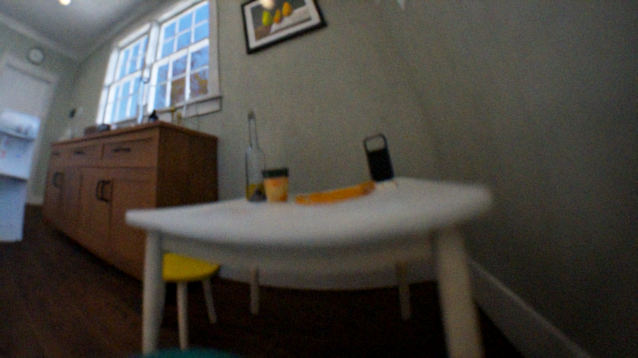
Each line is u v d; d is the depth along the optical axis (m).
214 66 1.592
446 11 0.401
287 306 0.565
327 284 0.647
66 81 3.414
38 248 0.898
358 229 0.182
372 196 0.351
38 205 2.239
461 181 0.436
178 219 0.347
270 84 1.291
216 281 0.856
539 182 0.140
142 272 0.679
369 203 0.287
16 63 2.676
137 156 0.995
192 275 0.477
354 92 0.987
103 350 0.291
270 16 1.490
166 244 0.347
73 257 0.929
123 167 1.020
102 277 0.766
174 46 2.200
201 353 0.172
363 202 0.309
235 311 0.568
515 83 0.205
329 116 1.016
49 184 1.559
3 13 2.539
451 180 0.510
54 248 0.983
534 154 0.158
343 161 0.887
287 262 0.239
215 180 1.179
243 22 1.597
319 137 1.002
